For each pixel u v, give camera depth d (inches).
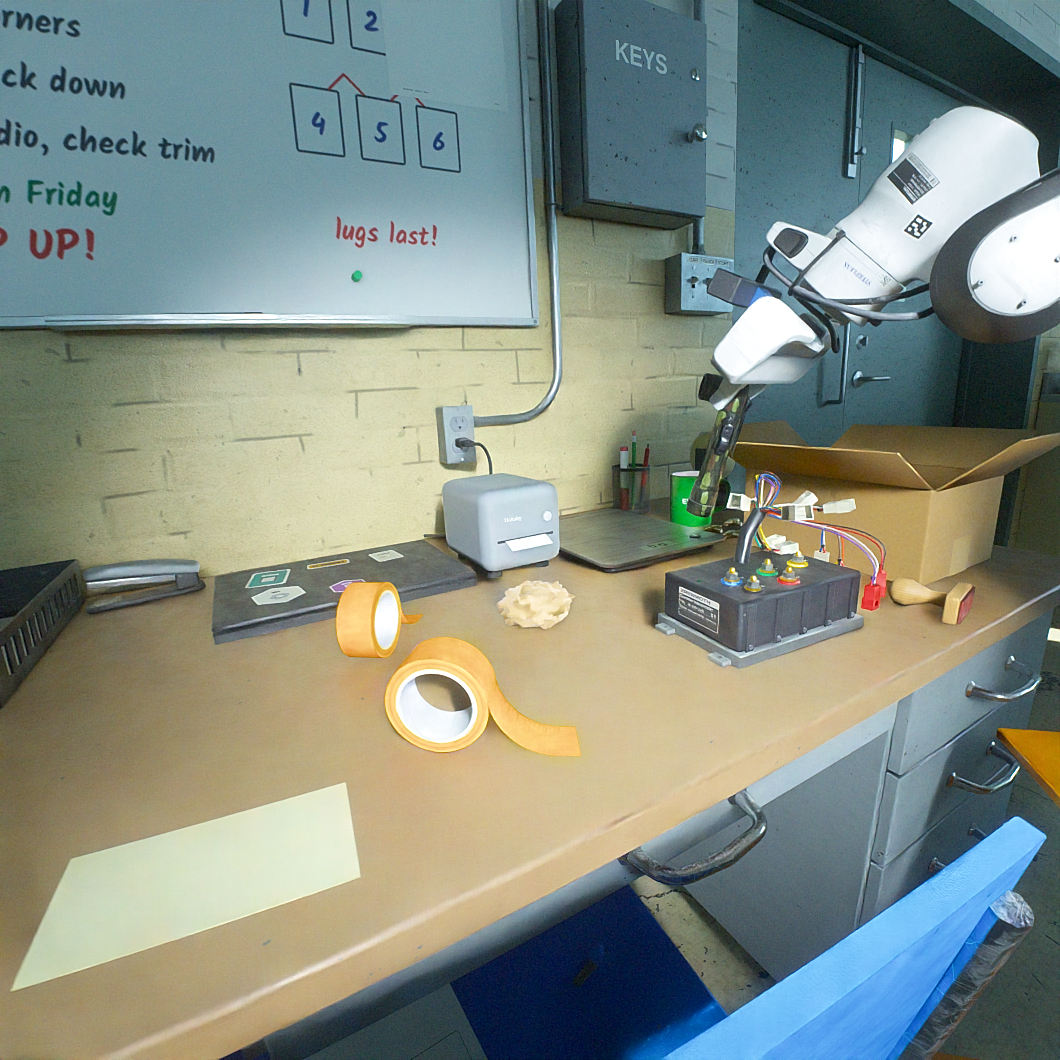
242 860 11.85
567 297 42.52
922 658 18.95
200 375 31.89
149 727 17.26
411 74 33.28
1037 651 28.22
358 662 21.15
